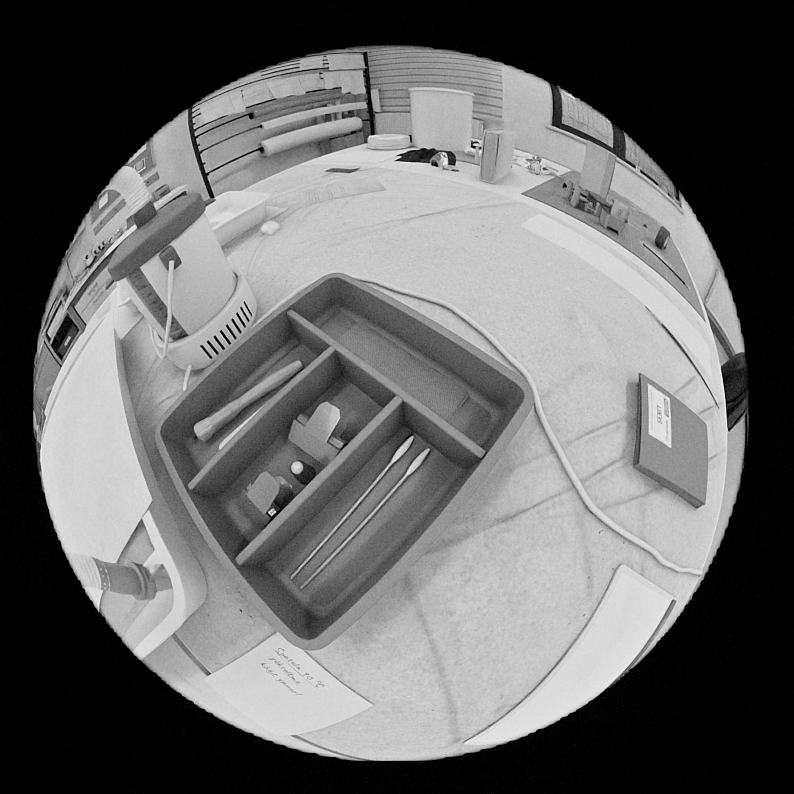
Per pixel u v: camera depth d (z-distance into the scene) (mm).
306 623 152
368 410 251
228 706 102
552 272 350
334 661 153
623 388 253
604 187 523
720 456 185
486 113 1538
